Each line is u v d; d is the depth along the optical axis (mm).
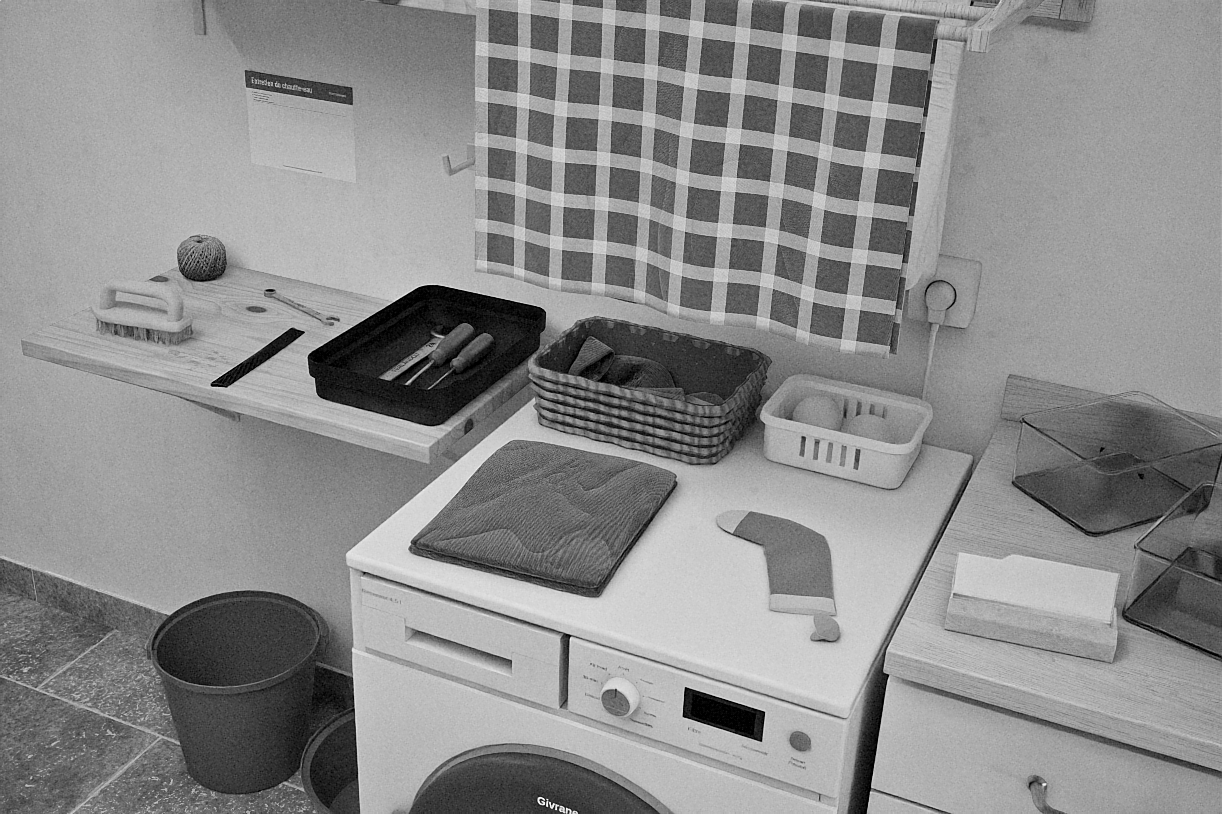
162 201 2415
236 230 2371
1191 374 1804
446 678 1656
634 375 2026
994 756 1446
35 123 2467
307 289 2317
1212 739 1318
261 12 2179
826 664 1481
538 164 1557
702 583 1608
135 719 2660
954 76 1550
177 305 2075
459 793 1658
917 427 1906
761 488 1809
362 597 1650
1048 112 1751
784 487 1813
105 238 2505
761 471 1849
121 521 2787
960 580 1522
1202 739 1318
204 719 2394
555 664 1564
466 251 2194
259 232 2352
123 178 2431
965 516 1667
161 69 2304
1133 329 1812
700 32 1424
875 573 1641
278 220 2326
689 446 1847
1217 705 1364
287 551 2624
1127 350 1826
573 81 1503
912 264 1621
